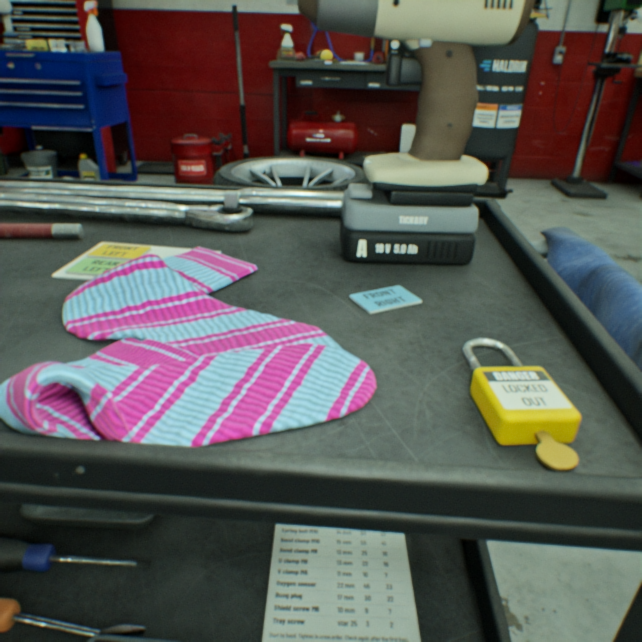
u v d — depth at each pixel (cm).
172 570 55.8
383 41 424.8
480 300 40.4
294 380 28.8
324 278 43.4
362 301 39.1
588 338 32.5
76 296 36.0
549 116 446.1
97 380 26.8
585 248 51.0
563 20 413.2
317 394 28.0
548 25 415.5
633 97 429.6
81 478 22.1
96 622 50.7
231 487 21.7
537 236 326.3
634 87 428.8
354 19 38.7
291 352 30.9
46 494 22.7
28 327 34.7
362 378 29.5
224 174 214.7
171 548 58.3
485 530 21.9
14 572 55.1
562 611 108.1
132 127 477.9
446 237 45.2
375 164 44.3
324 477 21.1
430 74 41.2
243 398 27.5
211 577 55.2
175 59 449.0
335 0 37.6
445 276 44.5
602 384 30.5
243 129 393.2
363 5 37.6
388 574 55.9
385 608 52.5
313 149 428.9
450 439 25.9
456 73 40.8
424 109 42.7
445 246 45.4
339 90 448.4
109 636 44.4
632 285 42.7
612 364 29.5
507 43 40.1
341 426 26.6
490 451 25.2
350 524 22.3
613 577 115.4
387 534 60.4
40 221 54.6
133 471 21.7
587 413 28.1
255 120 467.5
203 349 31.8
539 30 417.5
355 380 29.3
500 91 387.2
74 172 356.7
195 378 28.6
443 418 27.4
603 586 113.4
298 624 50.8
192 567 56.2
